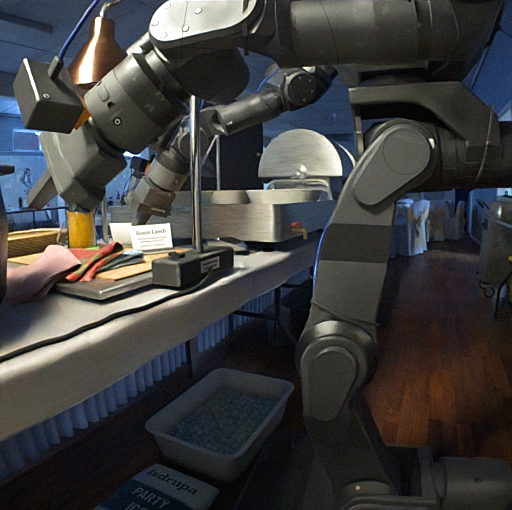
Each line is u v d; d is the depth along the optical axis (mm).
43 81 259
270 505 745
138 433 1298
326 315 599
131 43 4844
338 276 582
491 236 2769
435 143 486
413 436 1223
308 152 1720
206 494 920
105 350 404
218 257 668
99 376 391
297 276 3478
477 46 270
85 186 347
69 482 987
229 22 263
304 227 1074
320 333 585
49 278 531
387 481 616
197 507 866
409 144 479
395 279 3711
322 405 576
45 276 555
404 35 254
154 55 312
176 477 976
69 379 354
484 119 457
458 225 6694
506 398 1371
